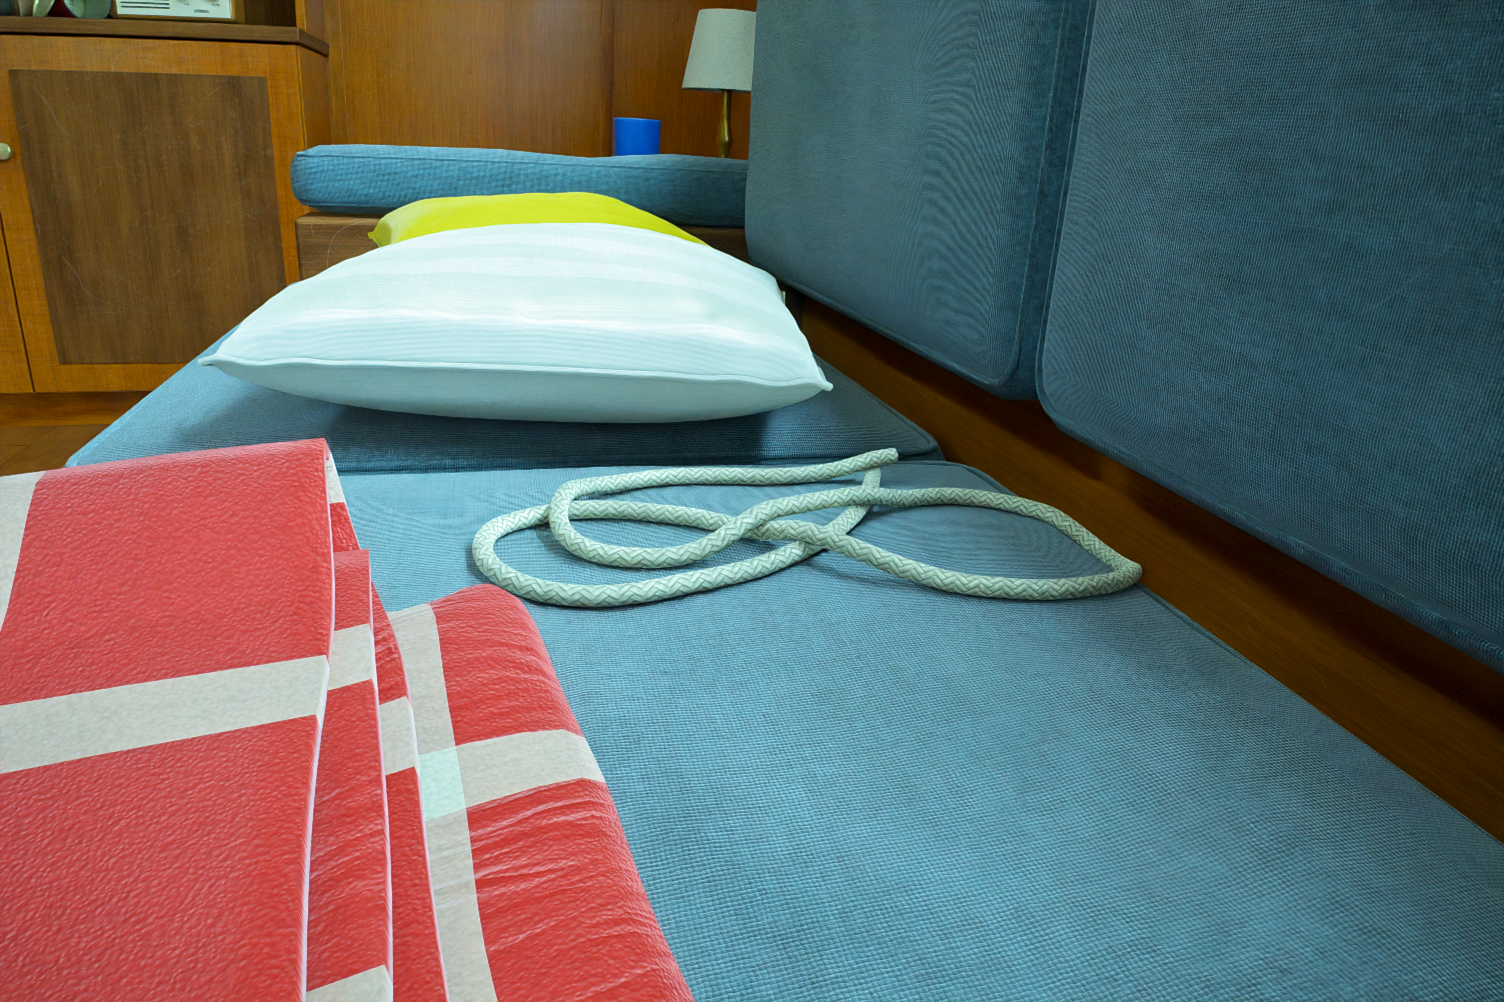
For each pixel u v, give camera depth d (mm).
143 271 1834
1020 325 687
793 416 716
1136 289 517
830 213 1017
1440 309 350
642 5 2221
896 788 307
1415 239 359
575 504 489
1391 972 226
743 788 303
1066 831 285
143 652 221
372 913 171
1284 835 273
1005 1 648
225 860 174
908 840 282
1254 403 442
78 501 247
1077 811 293
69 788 189
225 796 188
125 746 199
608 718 330
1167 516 689
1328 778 305
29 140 1700
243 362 556
